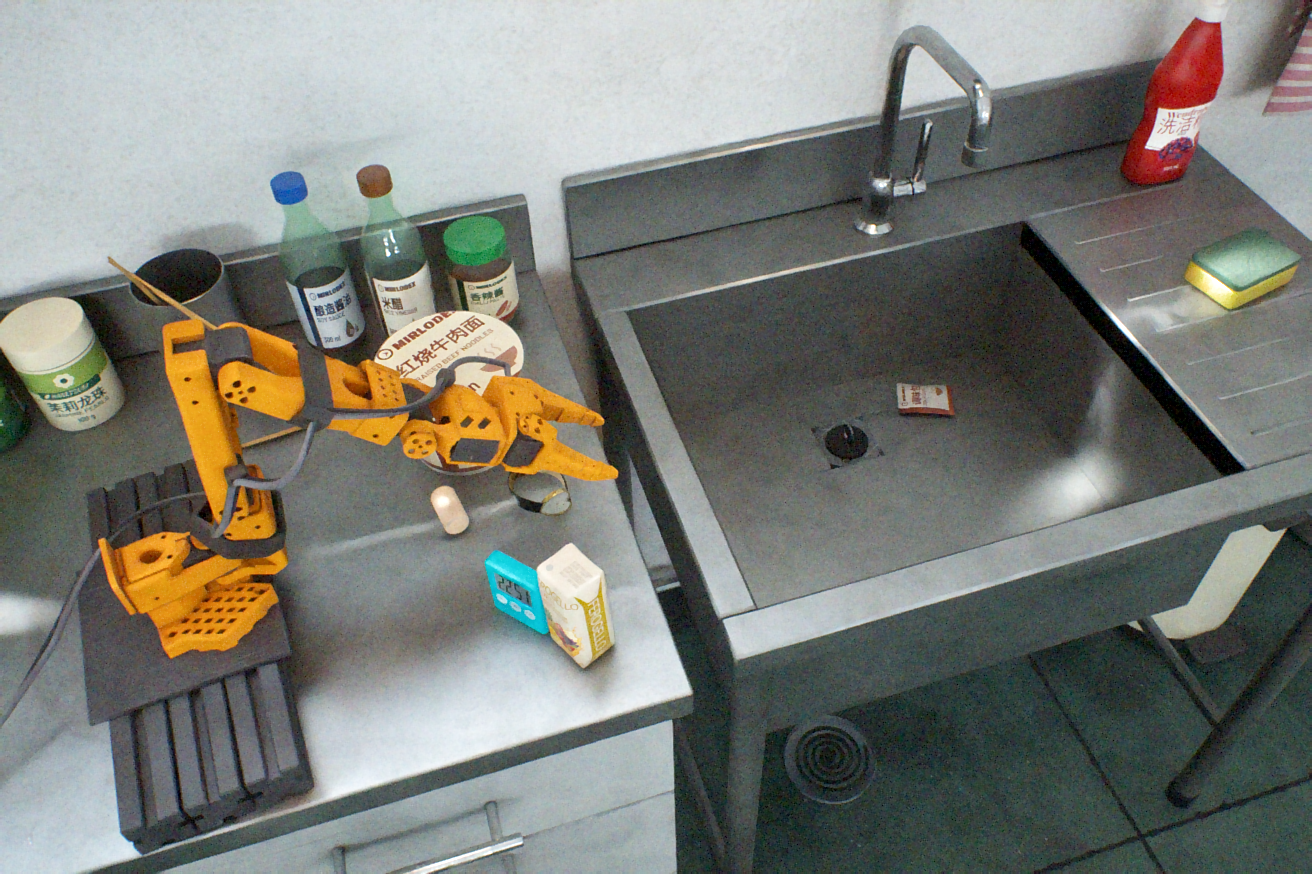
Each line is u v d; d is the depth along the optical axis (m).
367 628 0.894
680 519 0.961
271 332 1.140
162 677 0.816
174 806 0.754
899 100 1.108
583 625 0.815
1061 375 1.237
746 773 1.067
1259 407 1.030
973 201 1.257
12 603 0.921
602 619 0.830
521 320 1.142
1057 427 1.271
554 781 0.930
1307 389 1.044
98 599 0.864
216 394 0.704
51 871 0.767
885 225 1.215
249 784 0.764
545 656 0.872
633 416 1.056
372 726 0.835
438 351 0.969
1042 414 1.296
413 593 0.916
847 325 1.273
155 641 0.837
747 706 0.967
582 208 1.158
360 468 1.011
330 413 0.722
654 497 1.191
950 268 1.256
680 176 1.167
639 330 1.178
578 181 1.136
